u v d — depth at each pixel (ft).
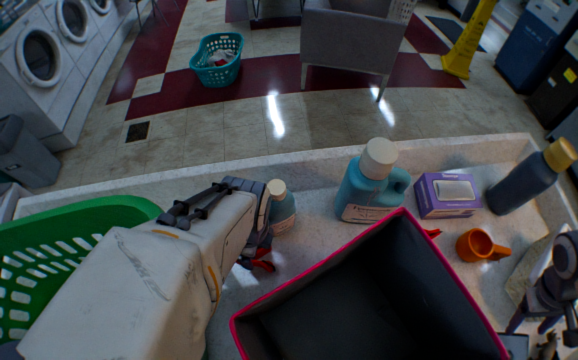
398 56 7.566
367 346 1.514
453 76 7.184
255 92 6.588
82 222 1.190
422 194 1.966
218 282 0.447
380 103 6.381
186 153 5.660
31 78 3.955
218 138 5.843
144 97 6.713
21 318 1.454
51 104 4.846
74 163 5.649
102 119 6.382
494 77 7.397
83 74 6.180
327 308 1.654
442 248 1.860
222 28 8.520
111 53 7.819
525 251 1.785
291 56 7.414
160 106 6.475
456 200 1.814
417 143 2.045
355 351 1.502
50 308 0.243
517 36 6.033
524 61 6.109
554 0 4.120
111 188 1.874
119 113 6.449
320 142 5.739
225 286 1.770
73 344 0.212
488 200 2.001
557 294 0.696
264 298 0.899
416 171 2.170
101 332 0.236
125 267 0.326
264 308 1.137
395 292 1.488
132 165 5.545
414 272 1.168
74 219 1.154
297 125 5.989
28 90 4.002
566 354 1.259
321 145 5.698
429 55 7.735
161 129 6.052
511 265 1.738
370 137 5.810
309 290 1.716
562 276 0.660
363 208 1.695
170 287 0.311
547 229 1.869
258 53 7.531
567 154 1.175
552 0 4.183
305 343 1.541
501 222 1.940
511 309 1.555
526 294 0.934
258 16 8.943
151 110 6.418
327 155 1.983
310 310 1.649
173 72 7.227
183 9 9.807
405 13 7.396
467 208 1.780
